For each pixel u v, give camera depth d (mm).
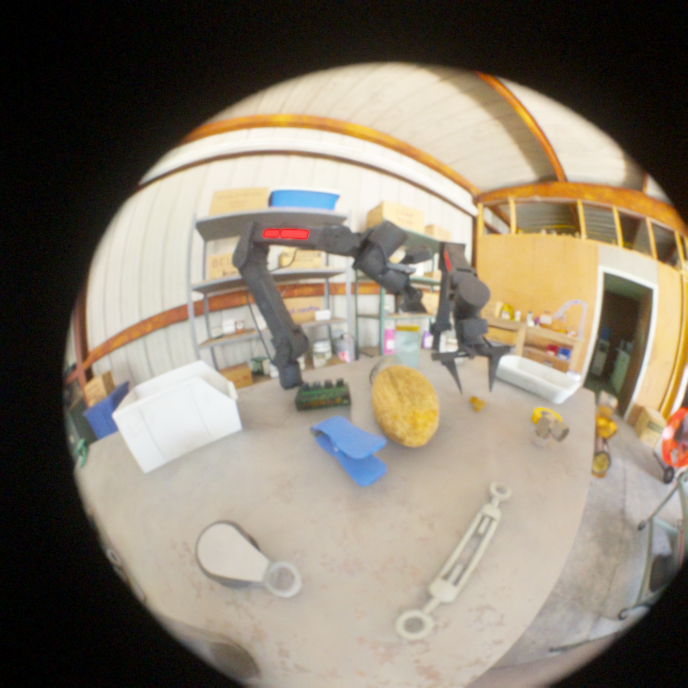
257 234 283
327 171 1211
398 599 103
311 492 201
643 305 1236
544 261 2085
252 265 318
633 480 821
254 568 90
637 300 2180
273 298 364
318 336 2091
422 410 245
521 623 62
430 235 1634
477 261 2975
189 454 208
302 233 291
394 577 122
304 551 135
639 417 1407
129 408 108
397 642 66
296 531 153
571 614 243
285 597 88
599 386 2887
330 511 181
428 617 81
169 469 165
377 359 677
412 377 271
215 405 245
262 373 1448
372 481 221
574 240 1552
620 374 2378
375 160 1202
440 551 145
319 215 1029
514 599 87
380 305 1653
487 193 2259
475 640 60
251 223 257
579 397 450
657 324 941
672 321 682
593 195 886
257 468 220
